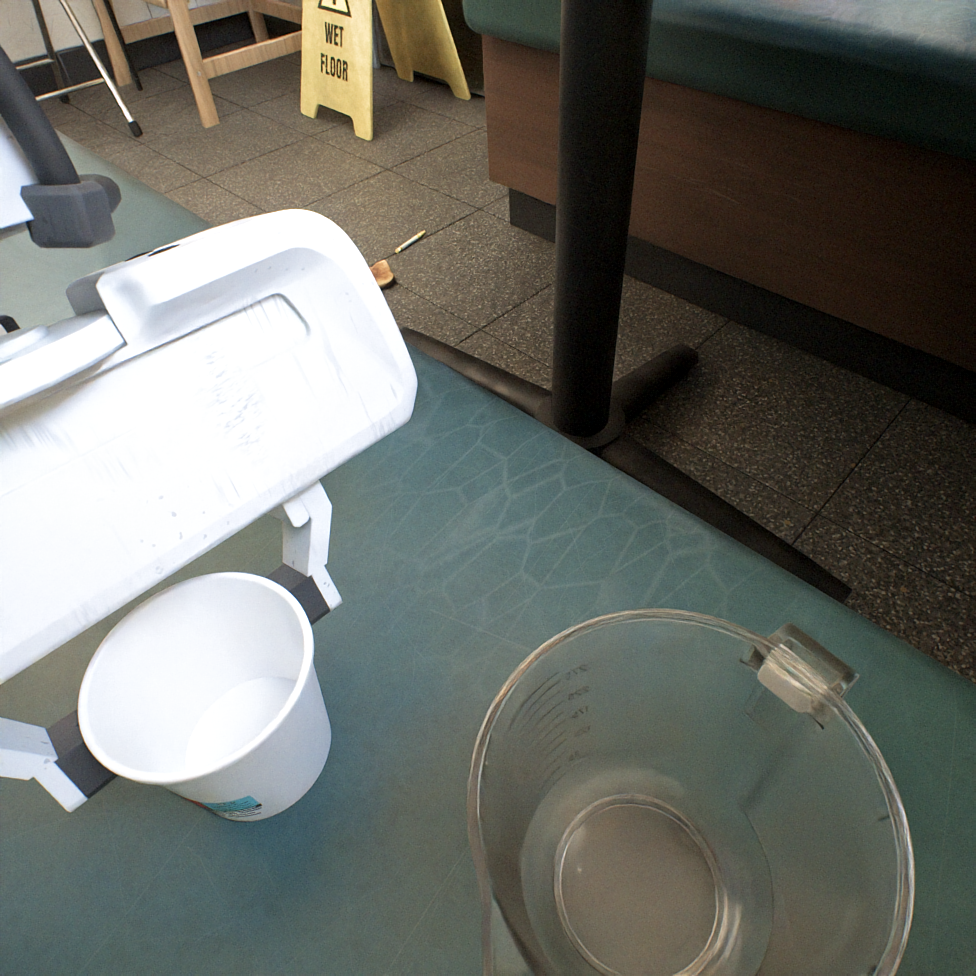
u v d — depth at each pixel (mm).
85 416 165
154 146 1744
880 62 747
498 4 1038
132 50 2102
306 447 202
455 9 1781
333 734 241
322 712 223
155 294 159
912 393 1019
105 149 1742
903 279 903
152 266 158
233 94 1979
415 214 1459
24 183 138
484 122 1783
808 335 1084
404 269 1313
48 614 164
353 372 208
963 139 733
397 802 226
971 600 793
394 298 1247
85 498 165
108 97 1995
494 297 1239
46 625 164
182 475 179
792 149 908
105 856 217
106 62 2069
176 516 180
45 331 163
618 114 599
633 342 1138
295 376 196
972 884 205
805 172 913
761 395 1040
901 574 819
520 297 1237
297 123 1818
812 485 917
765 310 1113
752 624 266
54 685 257
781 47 804
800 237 968
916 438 970
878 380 1045
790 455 955
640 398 974
